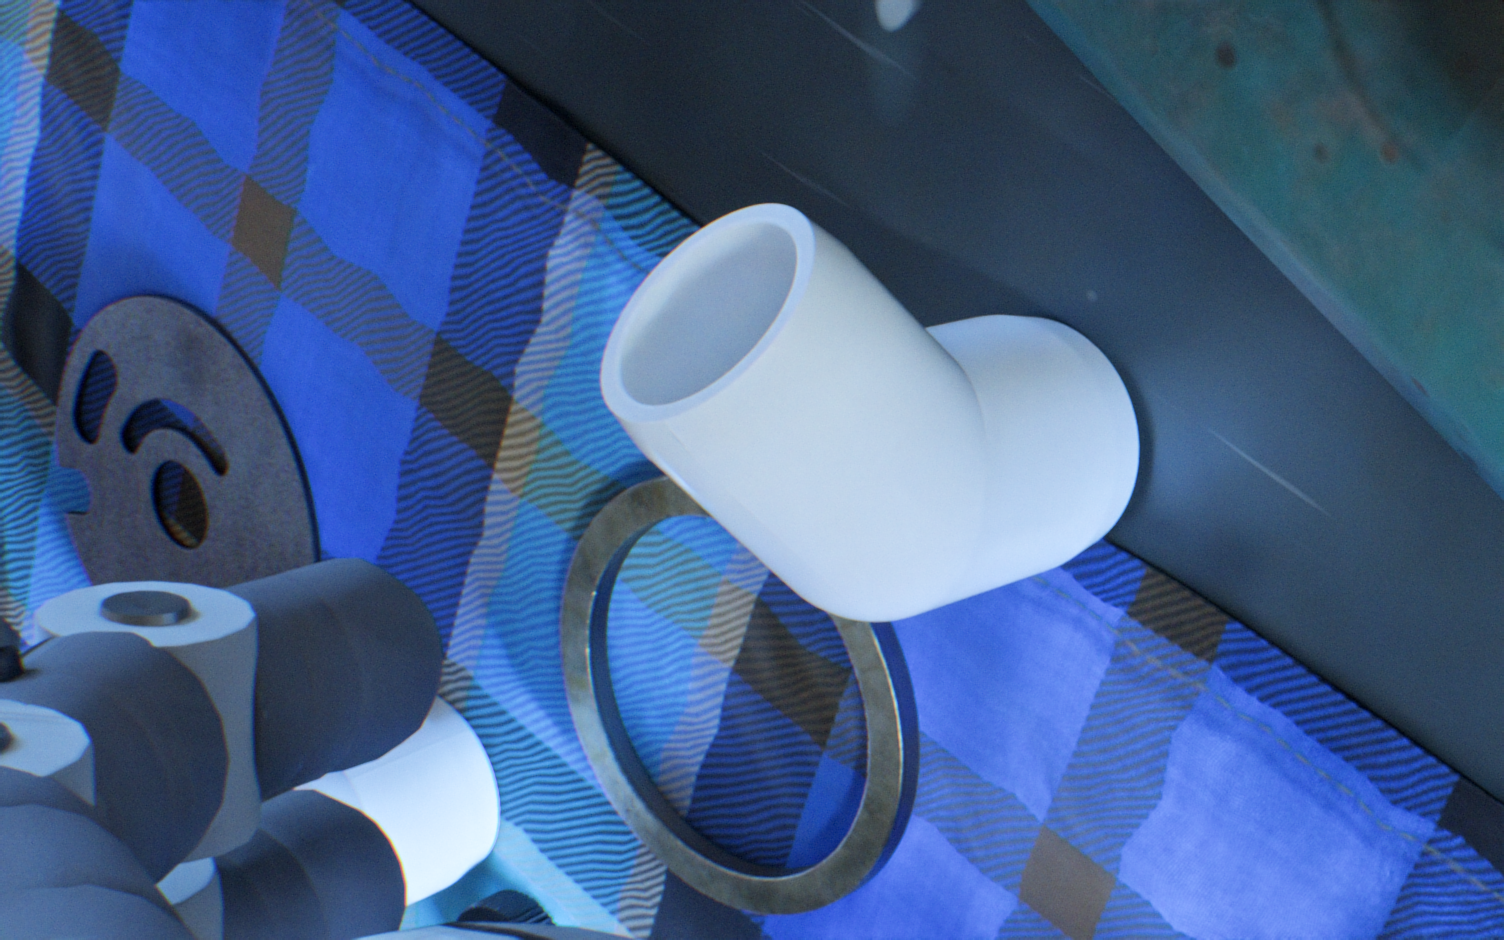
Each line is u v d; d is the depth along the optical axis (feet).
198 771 0.461
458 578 1.251
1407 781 1.030
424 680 0.526
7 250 1.374
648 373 0.953
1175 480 1.054
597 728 1.209
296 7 1.224
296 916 0.531
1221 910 1.084
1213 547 1.053
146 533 1.354
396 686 0.519
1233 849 1.075
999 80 1.051
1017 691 1.107
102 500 1.367
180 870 0.515
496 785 1.271
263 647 0.494
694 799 1.209
